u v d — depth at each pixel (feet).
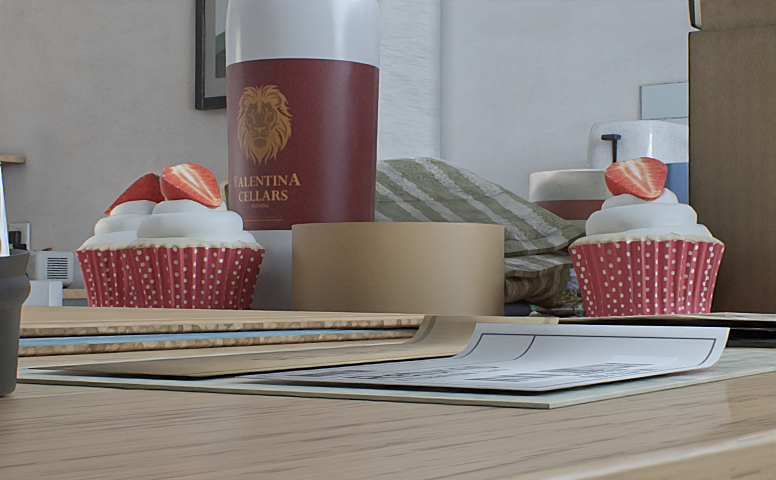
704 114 2.358
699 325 1.936
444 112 11.555
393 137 11.114
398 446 0.637
